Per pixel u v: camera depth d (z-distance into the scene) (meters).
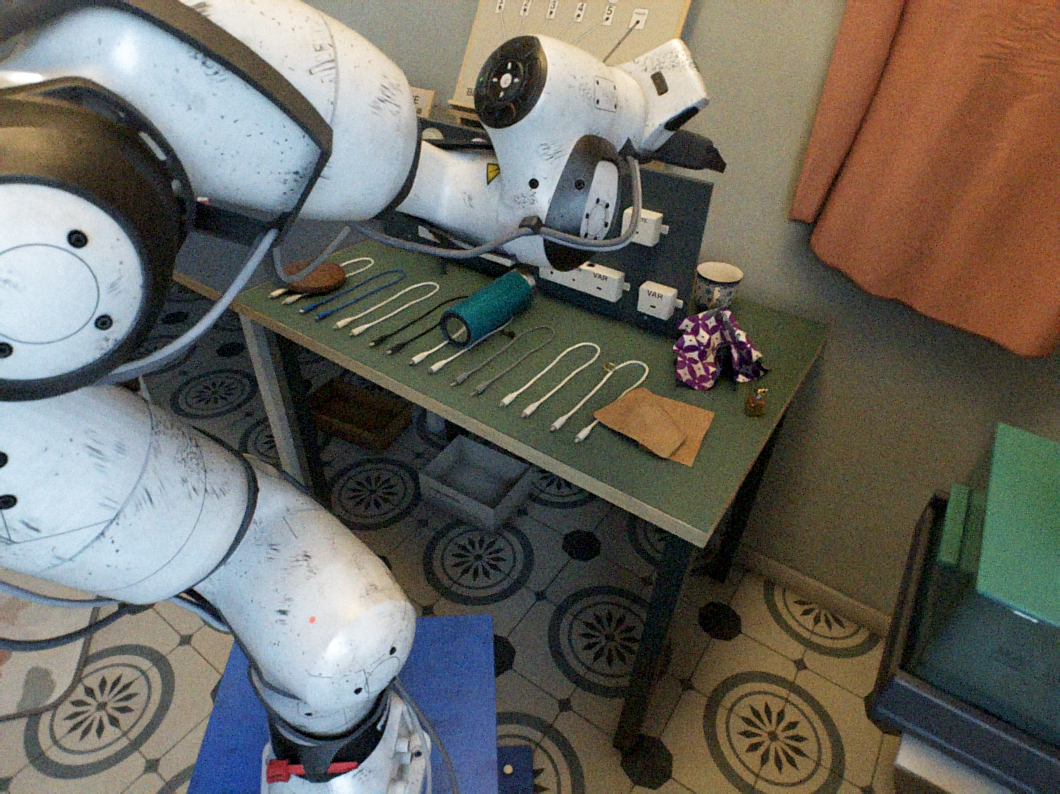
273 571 0.429
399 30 1.475
